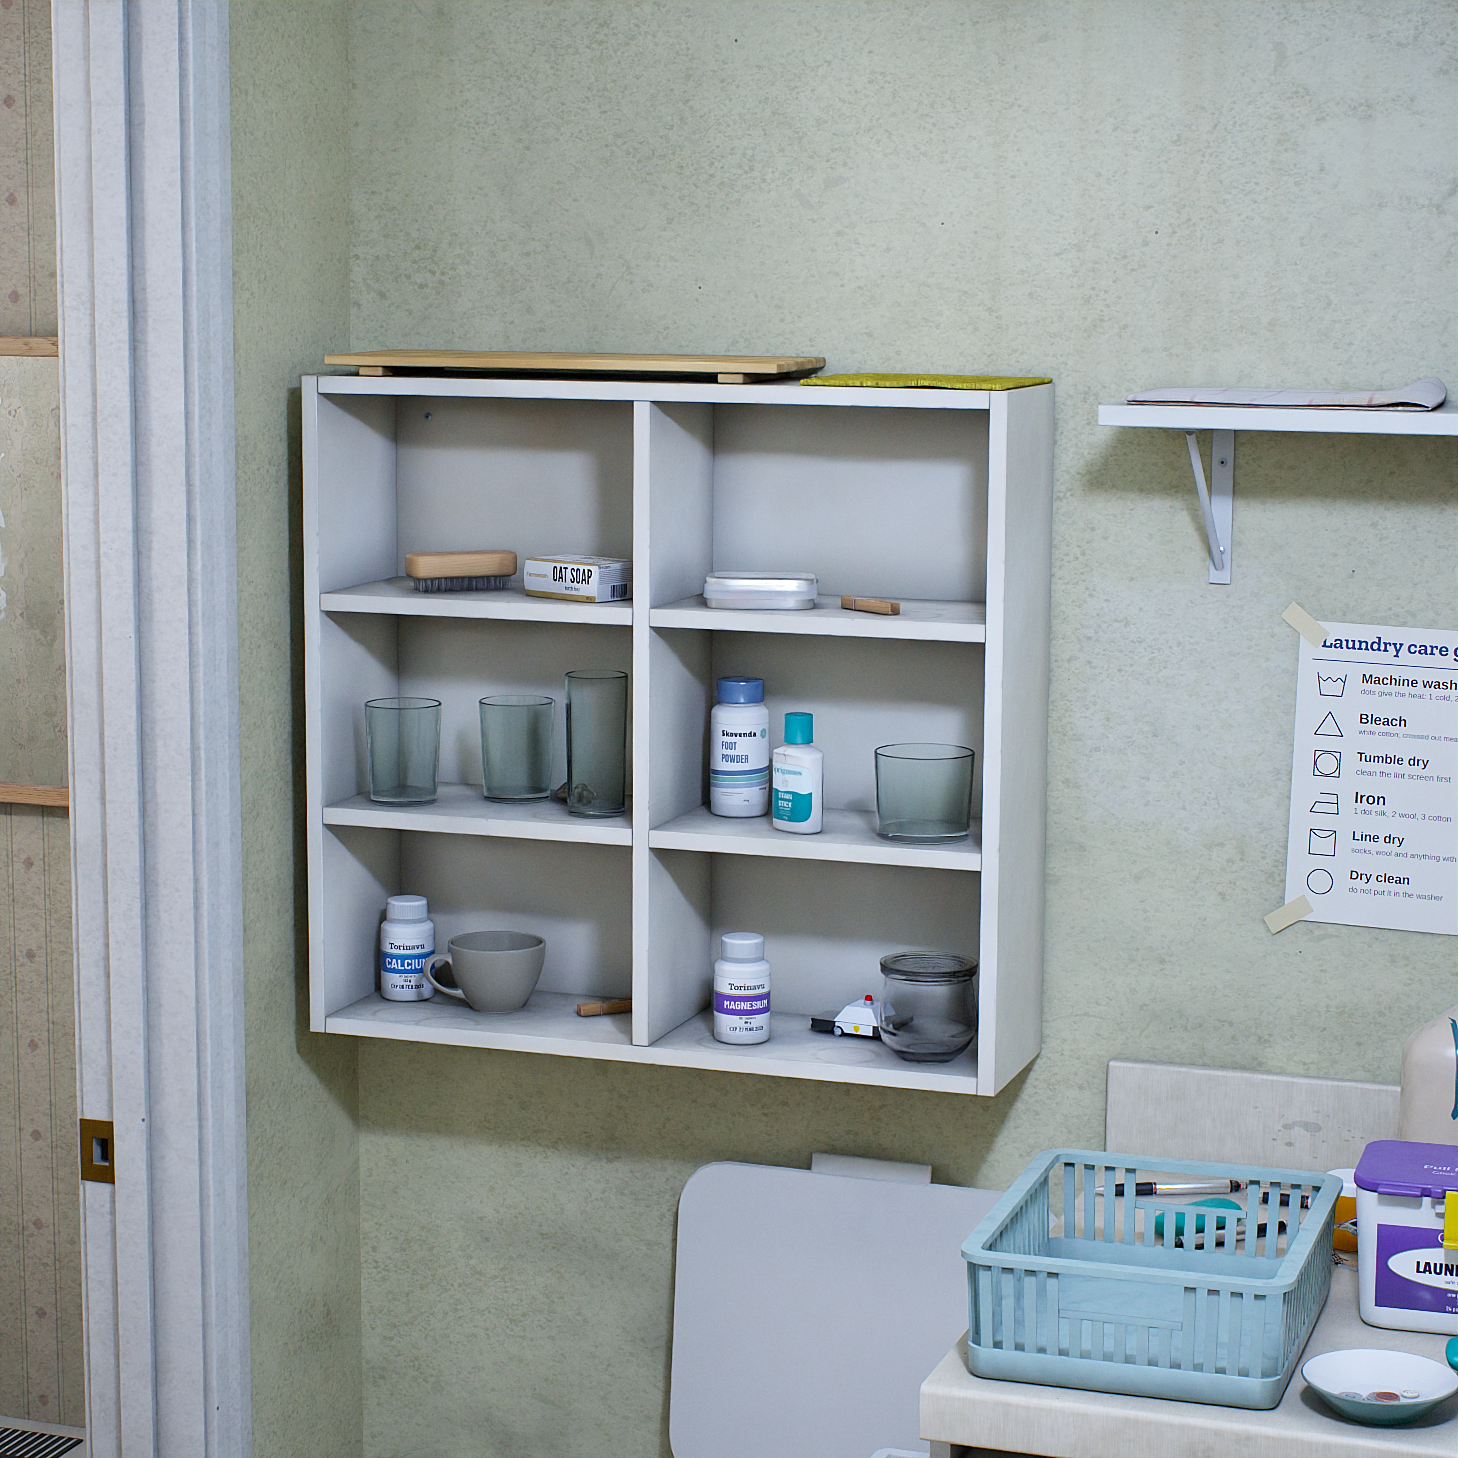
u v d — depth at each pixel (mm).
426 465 3189
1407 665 2901
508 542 3172
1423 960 2936
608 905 3190
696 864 3107
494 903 3231
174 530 2915
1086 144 2935
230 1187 3030
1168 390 2842
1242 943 2990
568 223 3111
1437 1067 2750
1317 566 2919
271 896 3109
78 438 2934
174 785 2951
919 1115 3119
